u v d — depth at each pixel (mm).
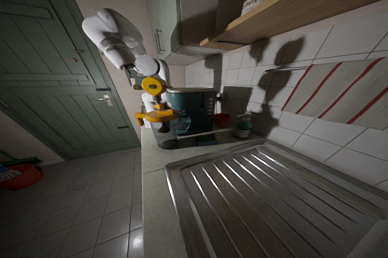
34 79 917
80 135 1352
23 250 692
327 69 293
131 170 1303
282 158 420
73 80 1016
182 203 268
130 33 318
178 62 1036
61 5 778
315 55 340
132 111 1392
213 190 304
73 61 927
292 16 294
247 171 366
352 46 280
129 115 1409
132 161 1448
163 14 604
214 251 196
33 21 766
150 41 1058
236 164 397
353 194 287
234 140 548
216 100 794
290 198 282
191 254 189
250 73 554
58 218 852
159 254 191
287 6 253
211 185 319
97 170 1308
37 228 795
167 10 539
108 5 847
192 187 313
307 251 195
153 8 747
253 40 471
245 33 399
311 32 335
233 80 668
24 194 1037
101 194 1030
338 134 342
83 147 1455
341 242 205
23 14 730
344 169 351
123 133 1531
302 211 254
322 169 363
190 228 223
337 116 295
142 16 944
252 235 214
